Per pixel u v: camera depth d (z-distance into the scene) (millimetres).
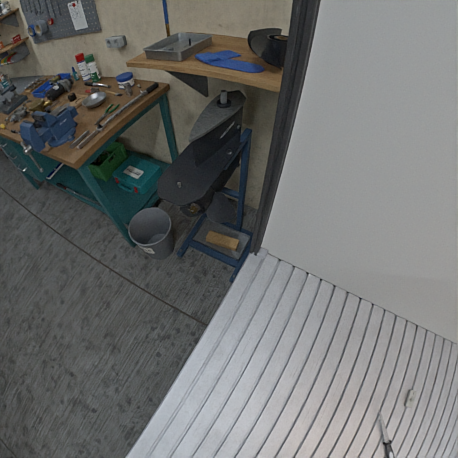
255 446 538
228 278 1594
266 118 1159
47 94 1180
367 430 531
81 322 1427
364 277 651
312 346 689
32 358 1271
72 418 1101
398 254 500
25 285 1539
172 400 609
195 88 1054
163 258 1651
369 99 286
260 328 718
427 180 324
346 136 359
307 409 588
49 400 1140
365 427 538
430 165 301
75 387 1209
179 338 1400
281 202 590
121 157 1830
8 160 2321
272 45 618
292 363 661
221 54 715
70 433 1045
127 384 1248
